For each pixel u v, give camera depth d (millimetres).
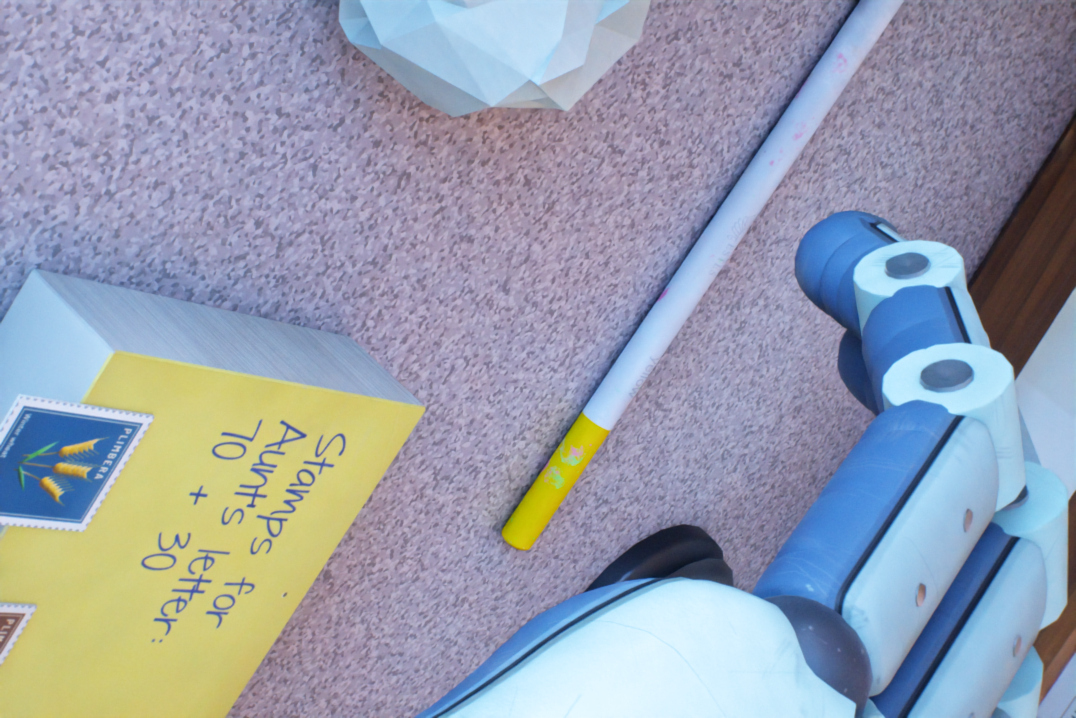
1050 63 614
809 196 570
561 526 586
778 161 536
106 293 413
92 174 400
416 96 419
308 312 463
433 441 522
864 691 200
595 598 196
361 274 468
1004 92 606
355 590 538
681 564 623
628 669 188
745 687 191
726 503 641
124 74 391
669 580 196
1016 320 649
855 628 202
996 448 224
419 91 414
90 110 390
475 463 540
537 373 535
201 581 447
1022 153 634
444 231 478
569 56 395
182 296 435
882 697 214
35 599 416
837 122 558
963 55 580
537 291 514
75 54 381
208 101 408
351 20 404
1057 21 602
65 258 408
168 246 424
